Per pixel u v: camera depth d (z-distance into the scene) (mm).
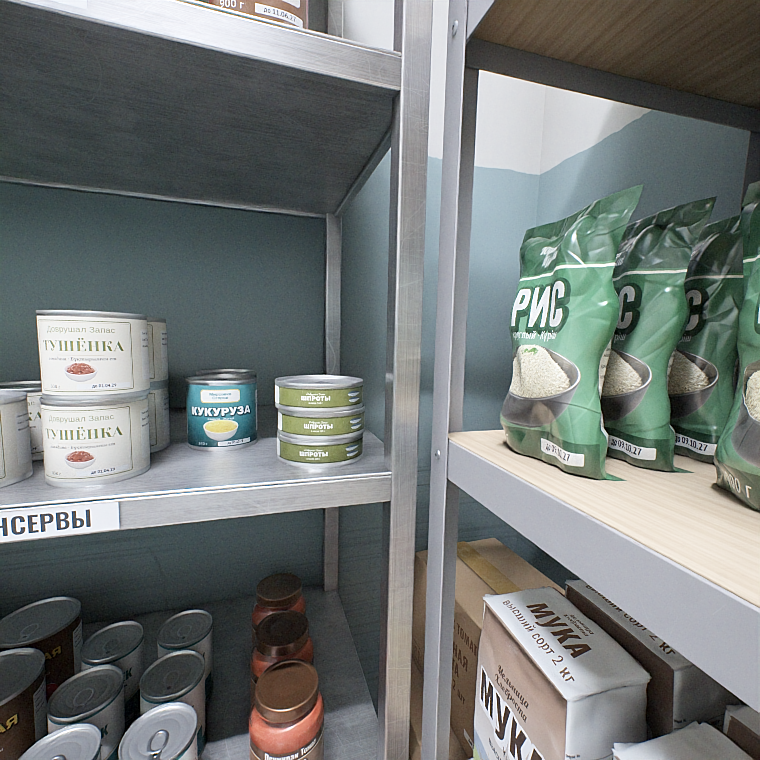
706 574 177
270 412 730
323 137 483
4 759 478
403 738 460
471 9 351
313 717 474
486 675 397
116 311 722
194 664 537
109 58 357
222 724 569
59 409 355
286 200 710
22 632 577
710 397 333
